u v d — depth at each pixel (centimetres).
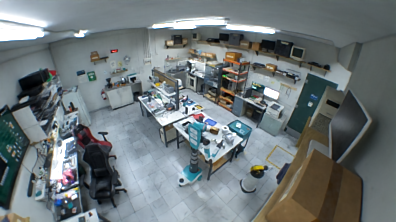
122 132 385.4
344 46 146.7
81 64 380.0
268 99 413.8
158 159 309.7
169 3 82.5
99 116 451.5
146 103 384.8
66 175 164.8
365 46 59.9
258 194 229.9
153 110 342.9
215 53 534.5
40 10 36.4
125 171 273.3
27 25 45.7
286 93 351.9
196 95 607.1
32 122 121.7
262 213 35.3
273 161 298.3
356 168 30.3
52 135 191.2
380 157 19.4
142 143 352.1
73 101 335.2
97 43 385.6
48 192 111.7
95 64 412.4
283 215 27.7
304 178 29.0
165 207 213.1
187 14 143.7
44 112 158.0
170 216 199.1
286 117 365.4
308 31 128.3
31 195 86.7
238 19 159.4
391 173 12.4
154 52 539.0
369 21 26.4
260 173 206.2
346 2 24.2
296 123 353.6
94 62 393.7
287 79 341.6
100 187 186.9
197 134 199.1
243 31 400.5
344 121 40.7
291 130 372.8
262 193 230.7
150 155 318.7
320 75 262.0
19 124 108.5
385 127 21.6
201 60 593.2
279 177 142.0
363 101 46.8
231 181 260.9
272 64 355.5
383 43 30.8
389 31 21.4
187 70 625.6
